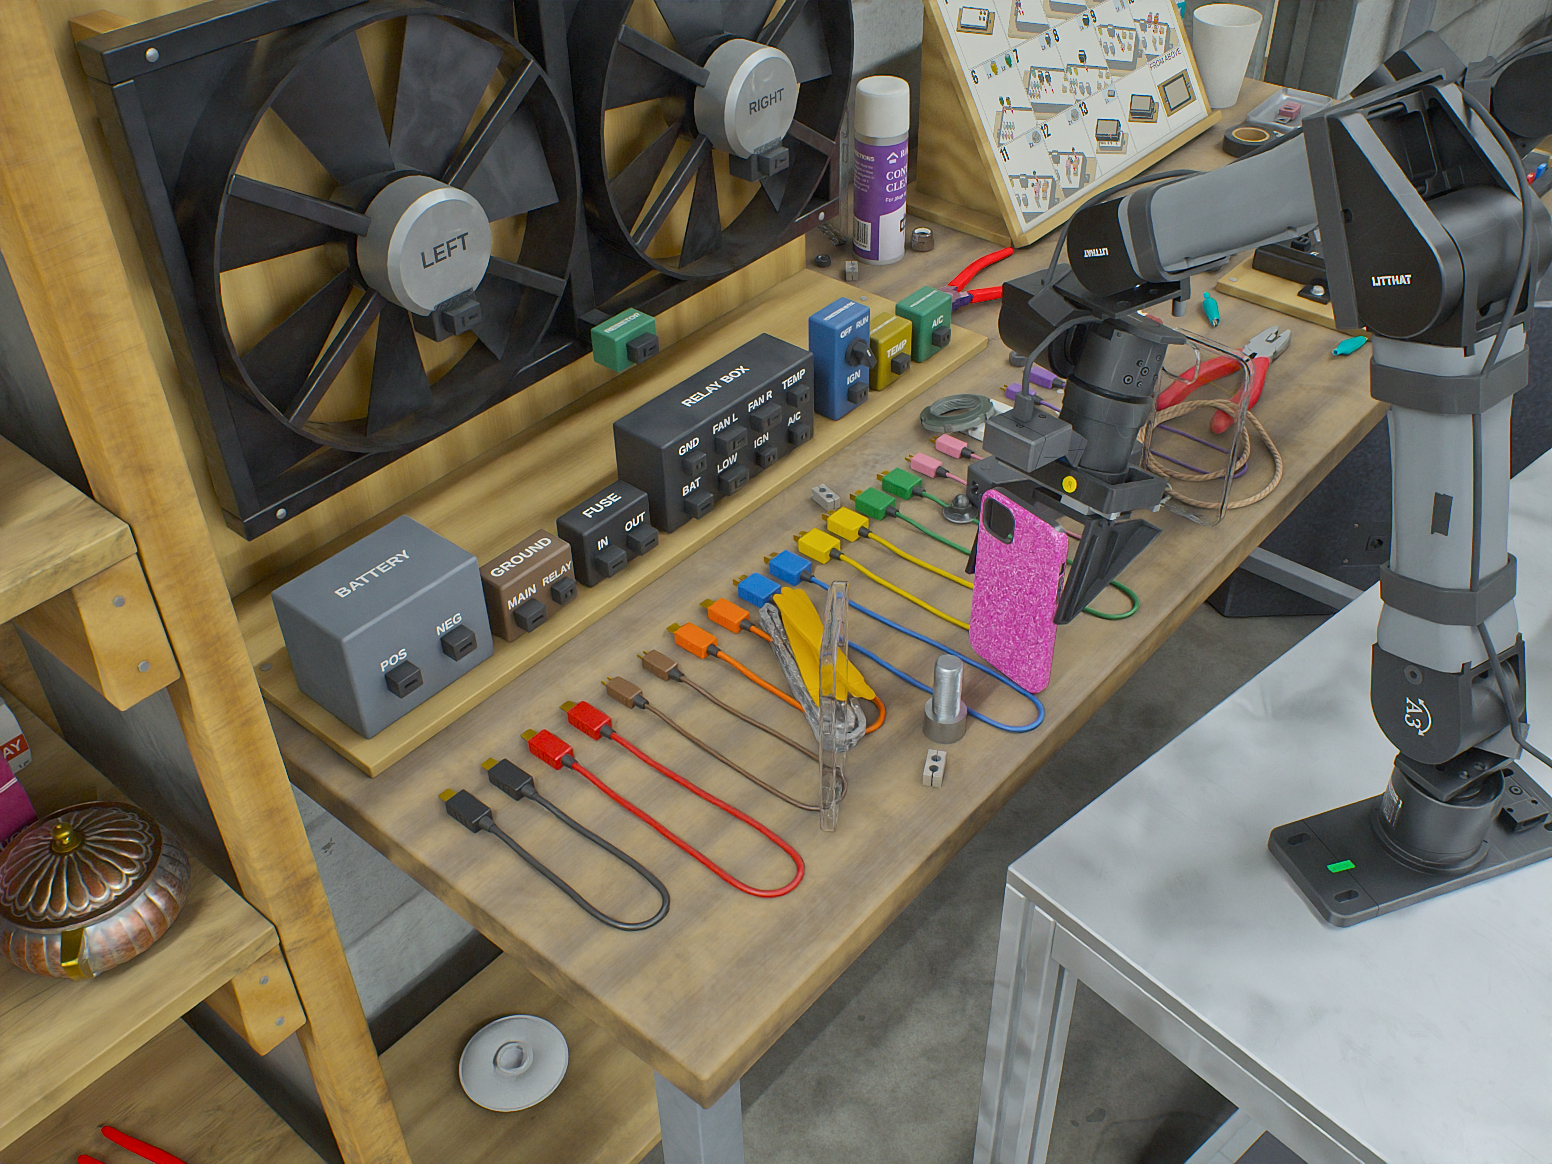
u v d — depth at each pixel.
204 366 1.009
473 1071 1.639
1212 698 2.363
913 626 1.171
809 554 1.239
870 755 1.064
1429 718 0.870
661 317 1.461
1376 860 0.926
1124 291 1.010
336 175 1.043
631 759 1.065
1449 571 0.826
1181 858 0.944
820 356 1.346
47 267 0.671
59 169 0.658
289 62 0.947
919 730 1.082
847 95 1.389
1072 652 1.144
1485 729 0.866
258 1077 1.393
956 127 1.672
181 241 0.959
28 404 0.867
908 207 1.730
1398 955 0.883
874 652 1.148
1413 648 0.858
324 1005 1.029
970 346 1.477
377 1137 1.140
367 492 1.260
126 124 0.900
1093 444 1.035
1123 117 1.784
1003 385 1.442
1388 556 2.438
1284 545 2.413
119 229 0.998
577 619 1.167
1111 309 0.989
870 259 1.638
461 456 1.328
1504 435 0.808
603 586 1.198
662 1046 0.885
